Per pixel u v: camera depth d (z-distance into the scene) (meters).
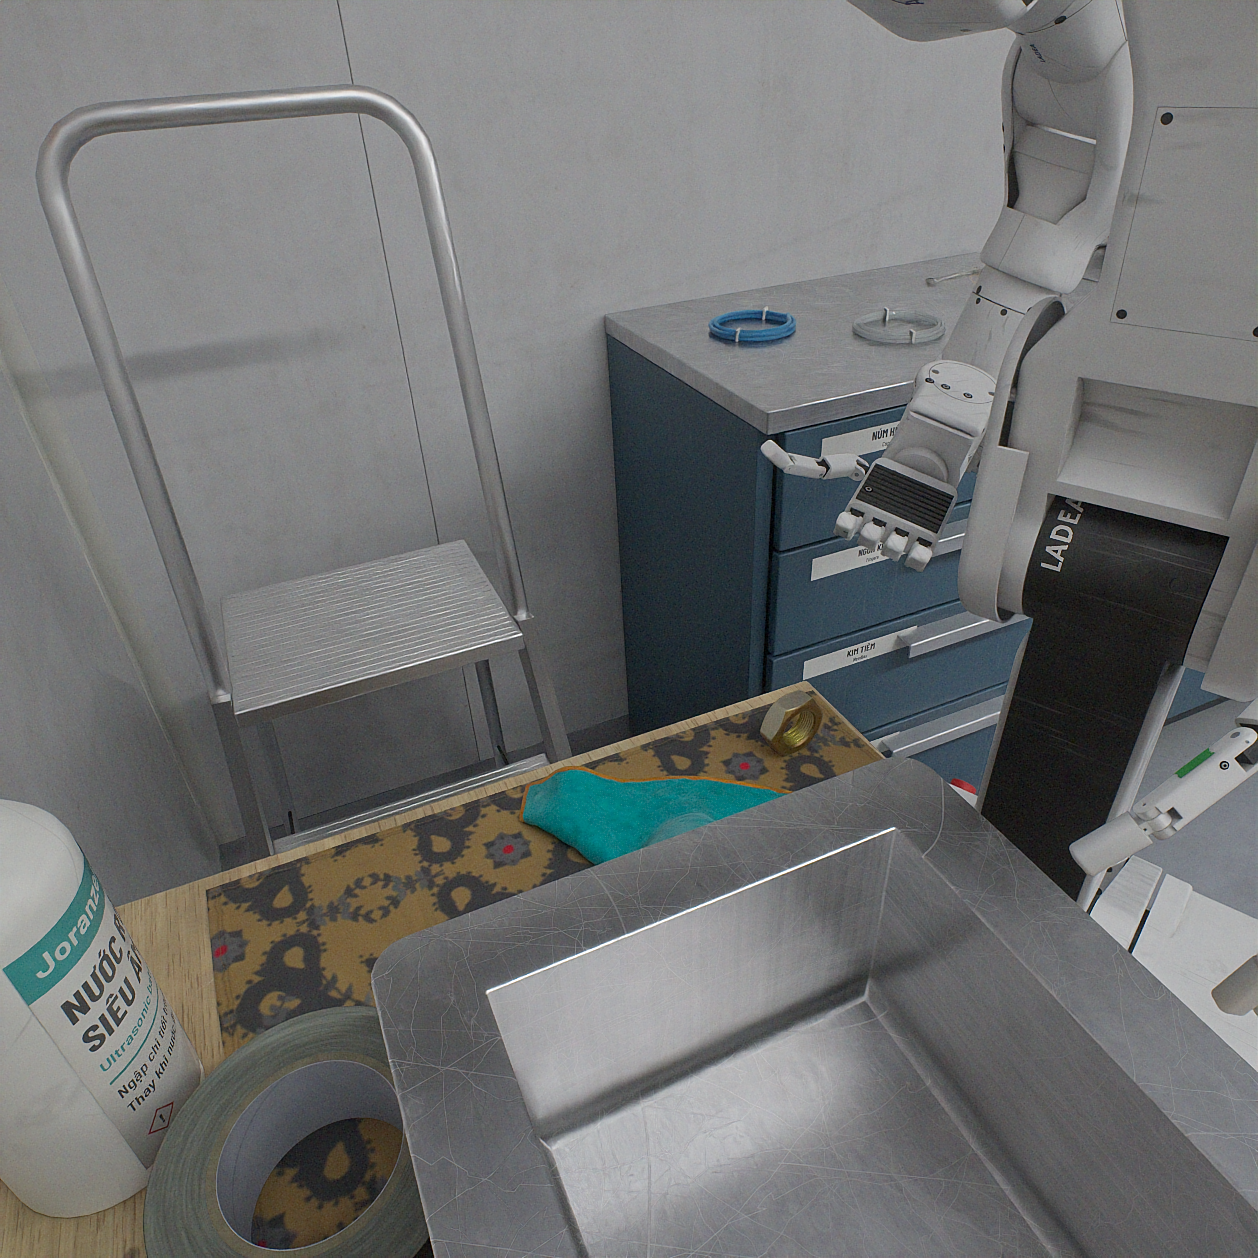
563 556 1.638
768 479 1.127
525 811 0.598
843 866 0.282
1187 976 1.055
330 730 1.624
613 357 1.445
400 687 1.639
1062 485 0.645
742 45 1.314
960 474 0.796
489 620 1.019
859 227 1.543
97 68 1.039
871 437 1.134
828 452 1.118
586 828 0.567
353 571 1.126
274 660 0.974
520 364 1.422
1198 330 0.536
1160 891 1.127
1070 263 0.804
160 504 0.858
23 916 0.329
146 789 1.239
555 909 0.262
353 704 1.616
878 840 0.282
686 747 0.650
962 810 0.287
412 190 1.235
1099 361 0.582
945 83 1.473
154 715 1.428
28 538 1.028
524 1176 0.202
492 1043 0.229
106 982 0.370
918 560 0.664
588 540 1.643
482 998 0.239
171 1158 0.378
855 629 1.309
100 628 1.242
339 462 1.384
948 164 1.551
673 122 1.330
